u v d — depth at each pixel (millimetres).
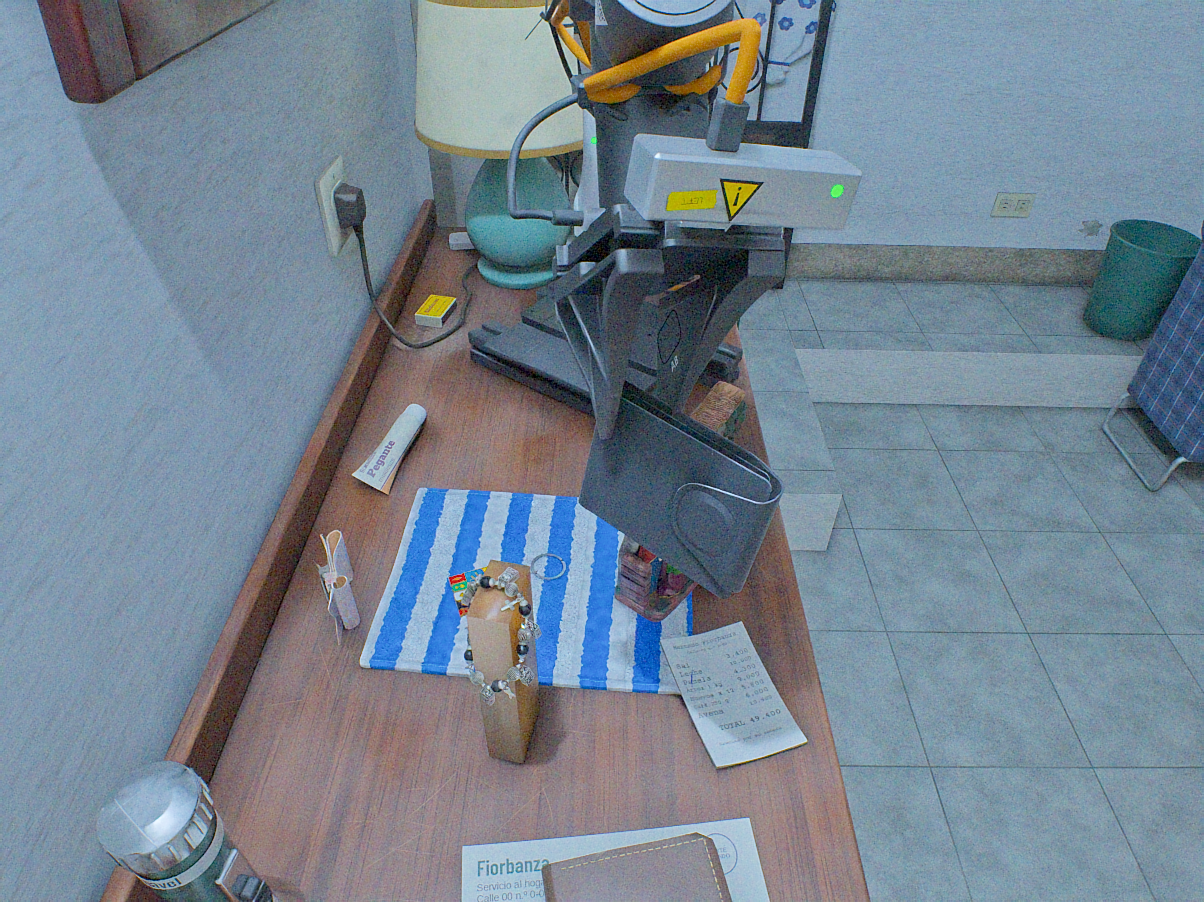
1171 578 1720
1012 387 2175
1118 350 2115
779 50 1971
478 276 1106
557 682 593
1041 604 1665
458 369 925
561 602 651
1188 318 1834
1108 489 1948
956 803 1329
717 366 873
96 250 445
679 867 470
